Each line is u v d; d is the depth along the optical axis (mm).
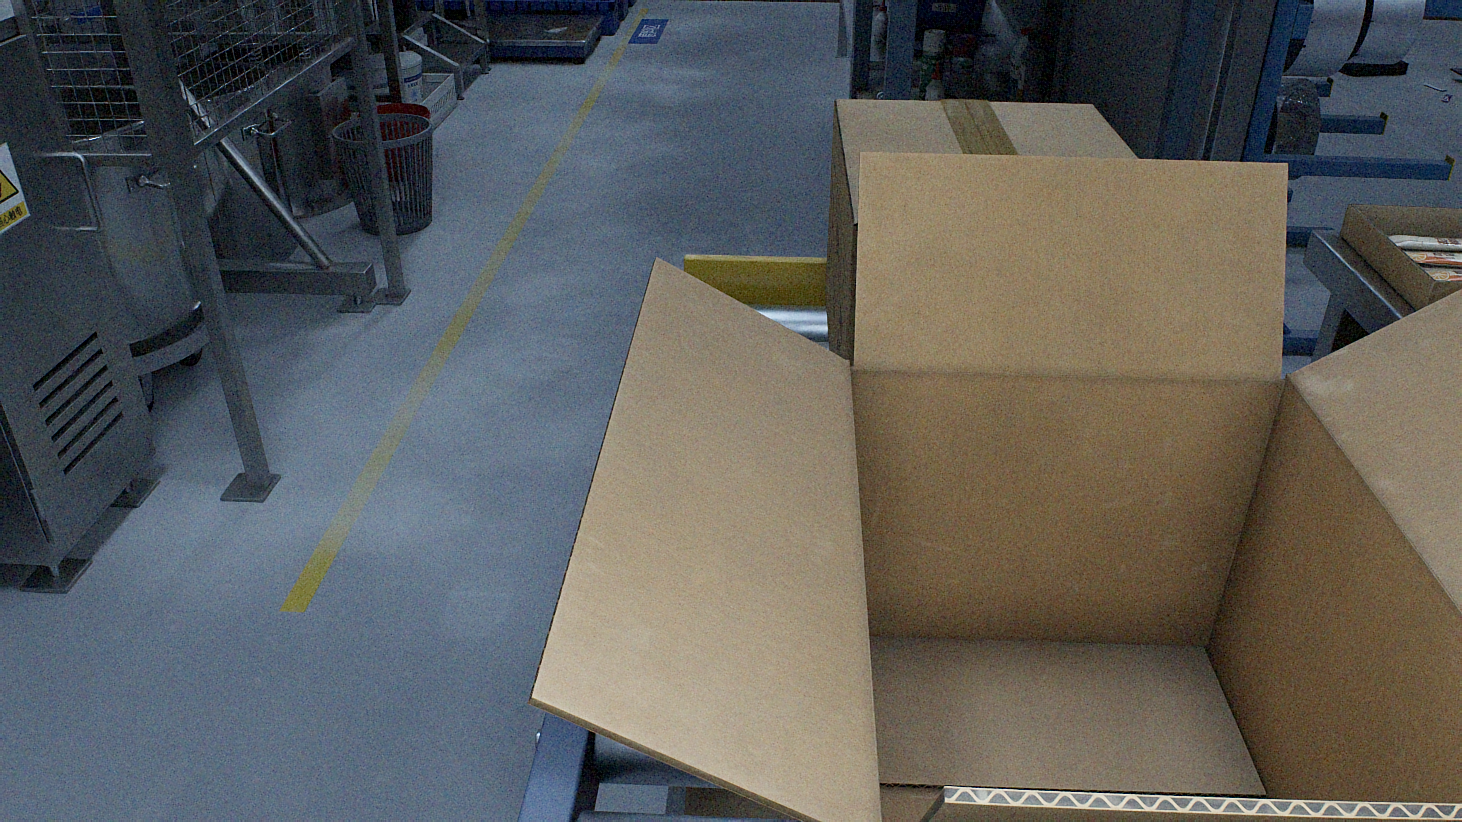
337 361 2389
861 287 651
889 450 679
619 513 427
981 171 647
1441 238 1096
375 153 2459
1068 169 645
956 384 653
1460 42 5102
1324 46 2119
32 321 1608
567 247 2923
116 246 2008
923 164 649
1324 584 586
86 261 1732
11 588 1742
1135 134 2667
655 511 440
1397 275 1015
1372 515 539
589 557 399
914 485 691
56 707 1527
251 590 1746
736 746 365
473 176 3394
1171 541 703
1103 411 657
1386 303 1000
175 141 1638
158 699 1544
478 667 1605
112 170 1958
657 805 1399
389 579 1772
